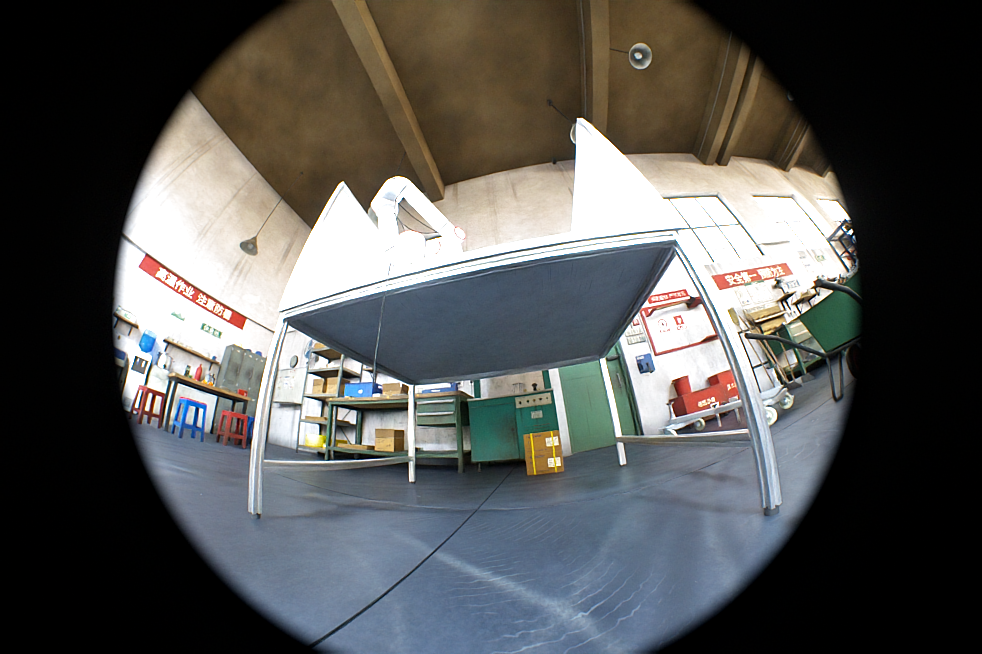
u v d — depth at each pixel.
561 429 2.678
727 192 3.707
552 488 1.146
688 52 2.344
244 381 3.311
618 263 0.751
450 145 4.759
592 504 0.760
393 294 0.752
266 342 4.354
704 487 0.541
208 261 2.995
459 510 0.899
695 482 0.618
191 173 2.320
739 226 3.409
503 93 3.764
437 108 3.947
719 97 2.785
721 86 2.560
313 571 0.291
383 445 2.507
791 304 2.324
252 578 0.184
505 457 2.083
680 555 0.270
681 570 0.225
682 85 3.050
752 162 4.019
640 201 0.807
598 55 2.587
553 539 0.525
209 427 2.343
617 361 3.009
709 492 0.487
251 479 0.503
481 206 4.945
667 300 3.052
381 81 2.869
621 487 0.881
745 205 3.433
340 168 4.759
